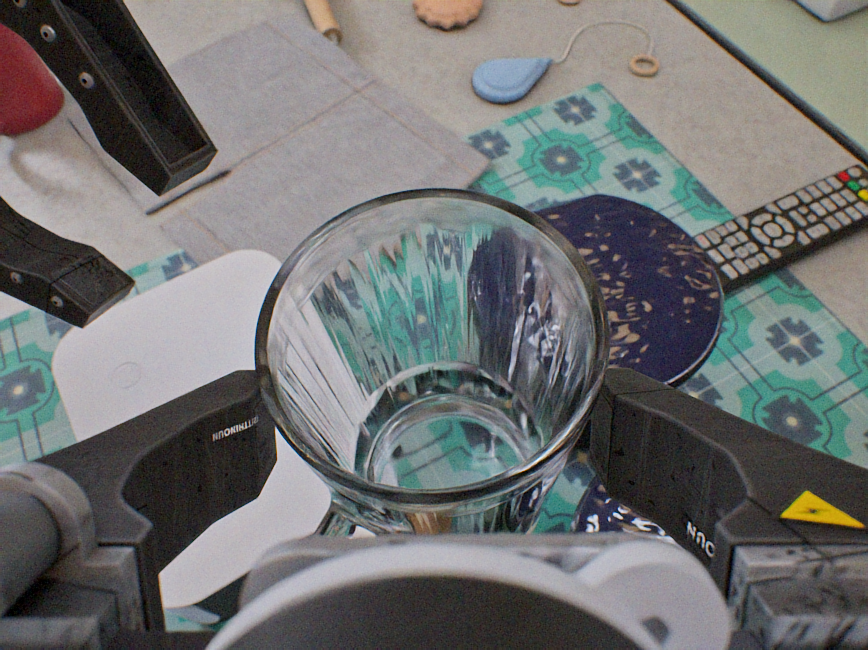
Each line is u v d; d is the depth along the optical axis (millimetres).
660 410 137
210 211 555
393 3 705
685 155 582
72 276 228
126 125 180
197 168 200
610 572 65
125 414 388
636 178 568
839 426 449
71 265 230
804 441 444
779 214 518
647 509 143
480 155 579
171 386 397
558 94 626
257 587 70
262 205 556
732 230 509
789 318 493
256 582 70
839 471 110
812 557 87
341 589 58
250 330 416
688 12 693
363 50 666
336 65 645
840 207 522
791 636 80
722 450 118
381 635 51
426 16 676
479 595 56
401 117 608
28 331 502
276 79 639
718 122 602
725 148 586
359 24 688
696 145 588
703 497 125
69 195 574
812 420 451
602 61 649
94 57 173
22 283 225
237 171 576
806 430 448
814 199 526
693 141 591
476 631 52
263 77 641
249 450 149
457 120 611
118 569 87
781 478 107
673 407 139
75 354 410
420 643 50
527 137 596
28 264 226
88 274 233
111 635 83
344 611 55
